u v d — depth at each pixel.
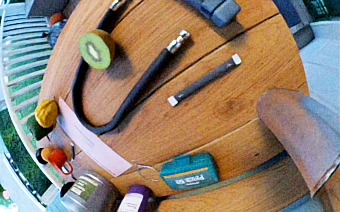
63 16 0.802
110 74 0.181
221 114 0.174
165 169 0.209
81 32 0.158
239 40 0.130
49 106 0.206
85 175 0.299
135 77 0.176
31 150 0.428
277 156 0.227
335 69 0.218
